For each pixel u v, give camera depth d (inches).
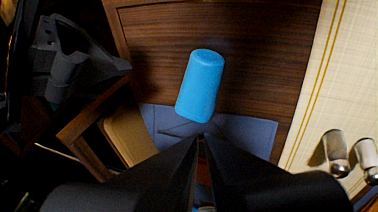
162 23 10.48
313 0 7.68
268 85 11.71
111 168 111.62
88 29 44.86
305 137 13.83
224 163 2.31
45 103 42.53
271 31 9.35
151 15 10.24
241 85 12.25
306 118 12.59
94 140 90.83
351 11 7.32
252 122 14.09
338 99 10.90
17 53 3.10
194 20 9.95
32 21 2.82
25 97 33.04
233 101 13.34
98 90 61.91
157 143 19.59
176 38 10.99
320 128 12.87
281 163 16.74
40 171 119.89
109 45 47.30
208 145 3.10
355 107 10.89
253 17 9.08
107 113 18.60
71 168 122.10
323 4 7.53
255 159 2.37
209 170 3.34
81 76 5.01
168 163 2.38
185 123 16.17
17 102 4.09
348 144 13.14
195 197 27.40
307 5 7.93
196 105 11.30
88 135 89.00
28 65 3.51
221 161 2.38
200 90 10.63
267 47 10.03
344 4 7.20
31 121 35.55
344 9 7.37
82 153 16.81
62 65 3.95
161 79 13.56
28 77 3.77
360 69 9.18
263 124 13.90
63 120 86.46
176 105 12.00
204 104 11.23
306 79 10.63
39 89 4.27
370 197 17.10
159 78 13.54
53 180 114.52
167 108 15.43
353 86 10.00
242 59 10.95
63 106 45.11
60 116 84.48
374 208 16.79
